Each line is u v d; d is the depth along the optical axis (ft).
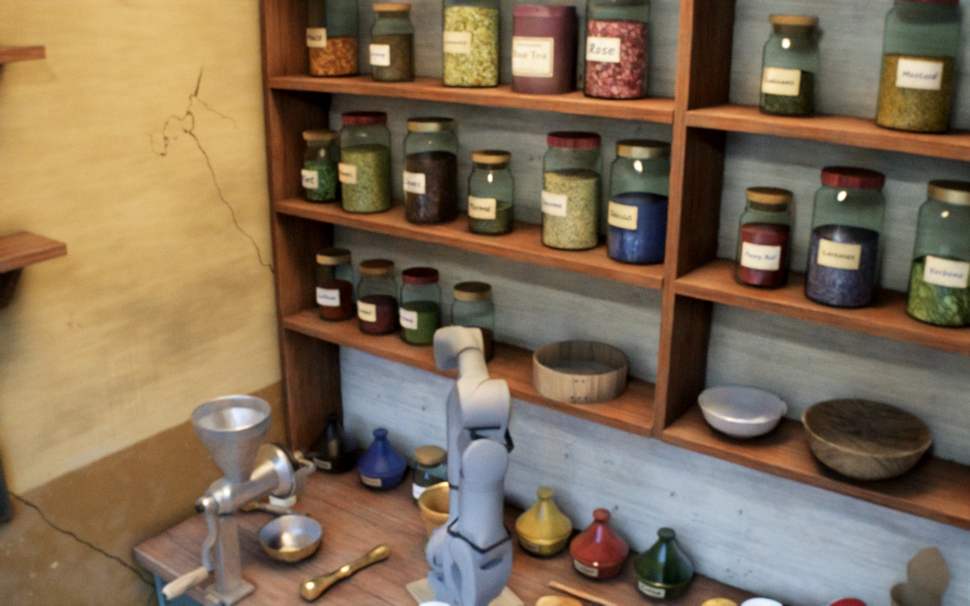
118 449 5.405
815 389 4.729
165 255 5.431
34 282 4.730
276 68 5.751
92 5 4.662
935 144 3.565
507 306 5.772
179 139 5.340
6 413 4.725
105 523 5.414
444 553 4.358
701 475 5.278
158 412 5.613
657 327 5.187
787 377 4.804
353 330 6.044
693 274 4.536
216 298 5.832
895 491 4.117
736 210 4.722
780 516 5.045
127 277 5.234
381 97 5.910
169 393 5.659
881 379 4.504
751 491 5.113
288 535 5.713
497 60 5.032
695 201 4.465
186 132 5.372
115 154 4.996
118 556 5.539
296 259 6.256
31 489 4.936
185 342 5.690
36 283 4.742
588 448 5.704
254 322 6.149
